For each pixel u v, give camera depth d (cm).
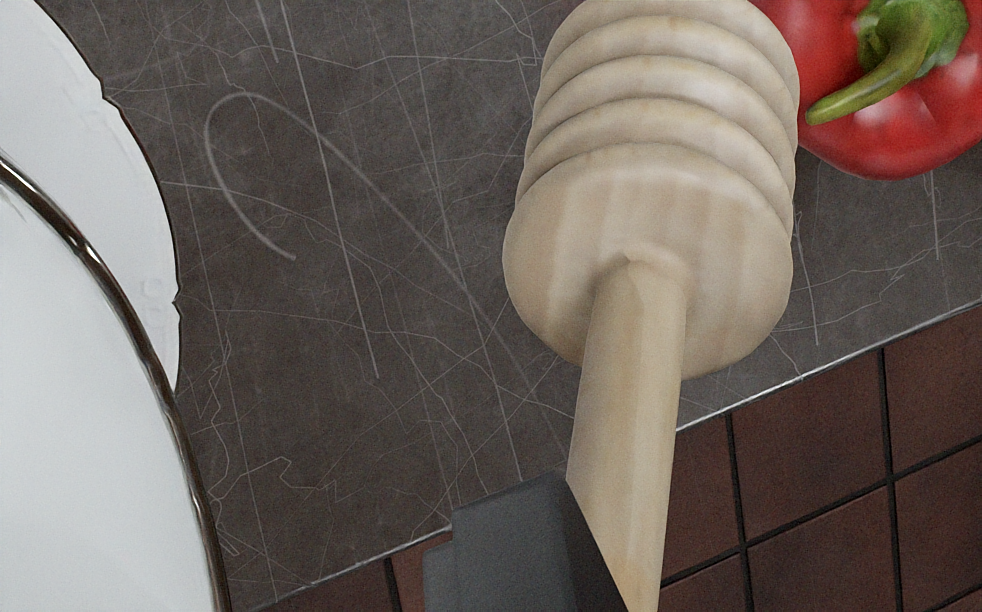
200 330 52.5
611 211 14.9
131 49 49.3
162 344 50.1
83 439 44.2
